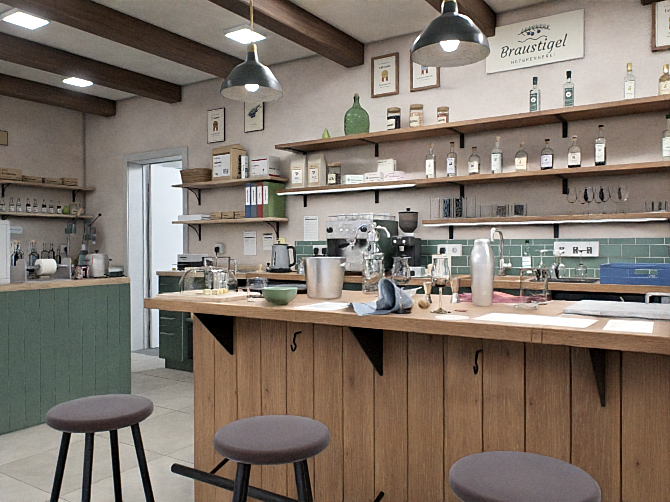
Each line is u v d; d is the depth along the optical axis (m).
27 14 3.774
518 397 1.707
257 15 3.487
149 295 6.573
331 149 4.617
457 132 3.931
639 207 3.406
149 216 6.252
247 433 1.451
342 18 3.939
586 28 3.558
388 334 1.947
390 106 4.318
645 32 3.380
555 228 3.664
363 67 4.445
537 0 3.662
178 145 5.611
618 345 1.333
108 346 4.015
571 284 3.036
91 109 5.915
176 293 2.284
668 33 3.307
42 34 4.213
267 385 2.246
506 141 3.838
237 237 5.191
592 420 1.595
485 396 1.763
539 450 1.675
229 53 4.647
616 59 3.466
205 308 2.082
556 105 3.660
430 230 4.148
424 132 3.951
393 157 4.308
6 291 3.432
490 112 3.897
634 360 1.536
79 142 6.414
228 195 5.248
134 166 6.105
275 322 2.221
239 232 5.177
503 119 3.568
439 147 4.103
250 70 2.343
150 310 6.258
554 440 1.652
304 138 4.765
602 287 2.953
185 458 3.019
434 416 1.857
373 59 4.373
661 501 1.504
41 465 2.931
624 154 3.447
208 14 3.861
